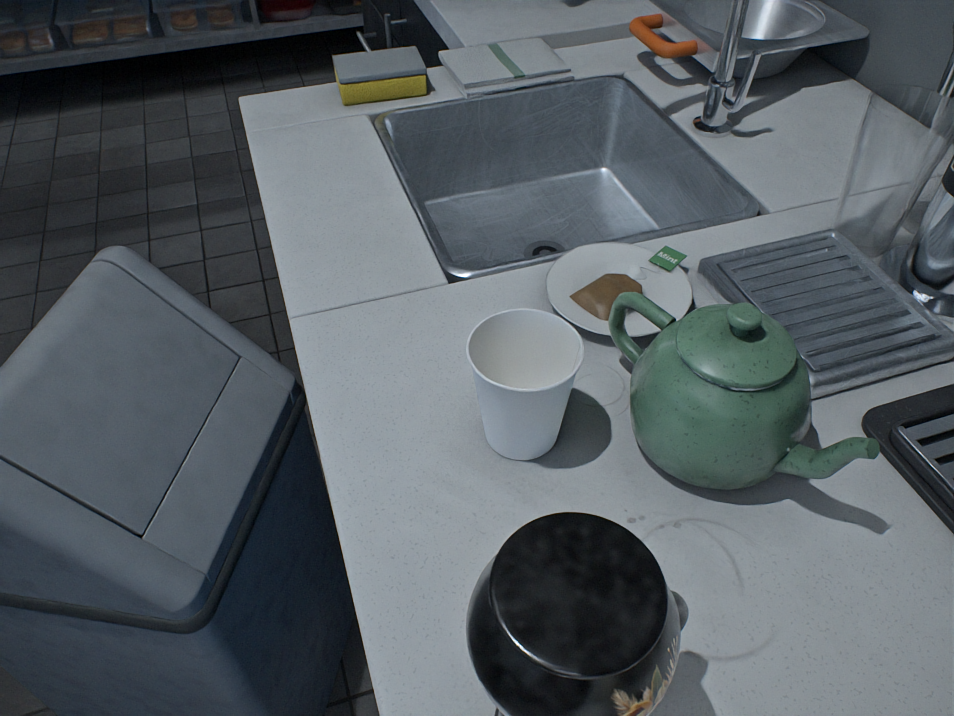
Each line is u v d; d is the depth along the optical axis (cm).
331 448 56.1
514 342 55.0
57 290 214.0
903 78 91.5
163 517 78.1
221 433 87.3
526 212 101.3
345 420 58.0
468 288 69.0
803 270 67.1
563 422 57.7
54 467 71.9
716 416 47.5
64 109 290.8
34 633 88.4
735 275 66.7
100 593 76.6
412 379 61.0
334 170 83.5
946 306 65.7
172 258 224.1
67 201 246.1
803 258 68.4
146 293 87.0
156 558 75.9
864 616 46.6
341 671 137.3
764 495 52.9
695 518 51.6
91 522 72.5
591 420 57.8
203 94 298.8
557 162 105.7
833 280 66.1
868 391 59.7
